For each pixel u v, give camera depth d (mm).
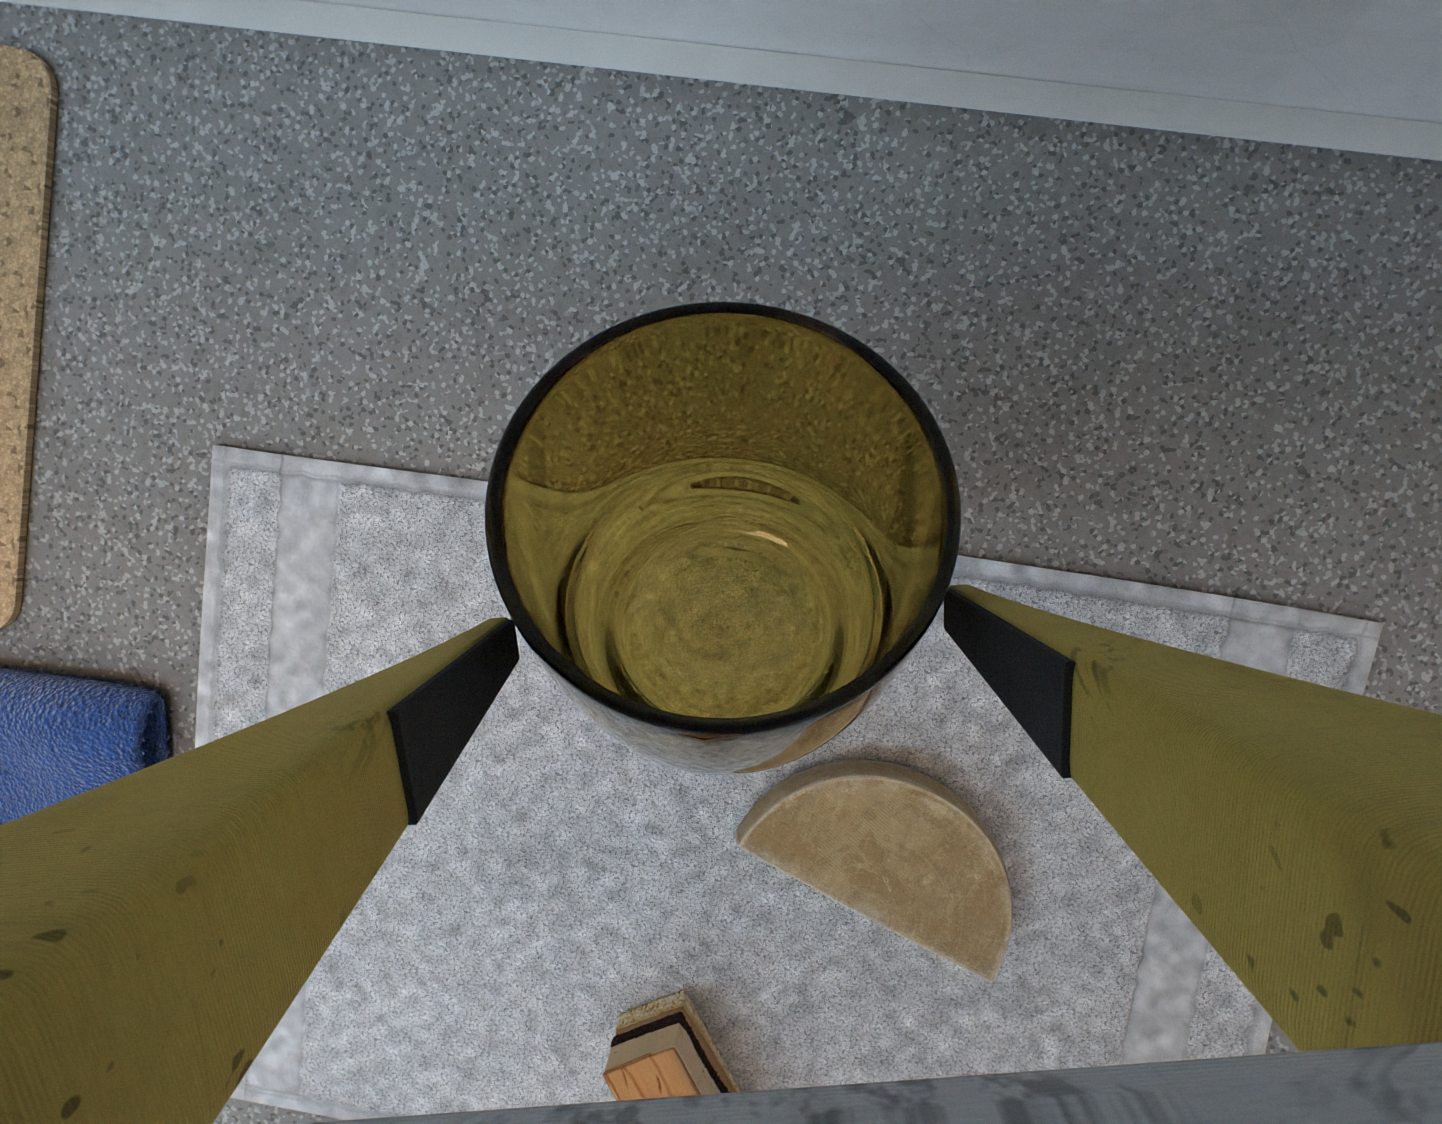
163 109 378
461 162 370
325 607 396
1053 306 356
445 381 382
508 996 413
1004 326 359
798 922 395
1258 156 342
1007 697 108
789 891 393
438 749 100
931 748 379
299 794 70
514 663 136
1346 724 63
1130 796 78
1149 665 82
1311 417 353
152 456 398
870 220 358
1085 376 358
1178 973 383
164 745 411
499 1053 417
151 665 412
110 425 398
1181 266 350
